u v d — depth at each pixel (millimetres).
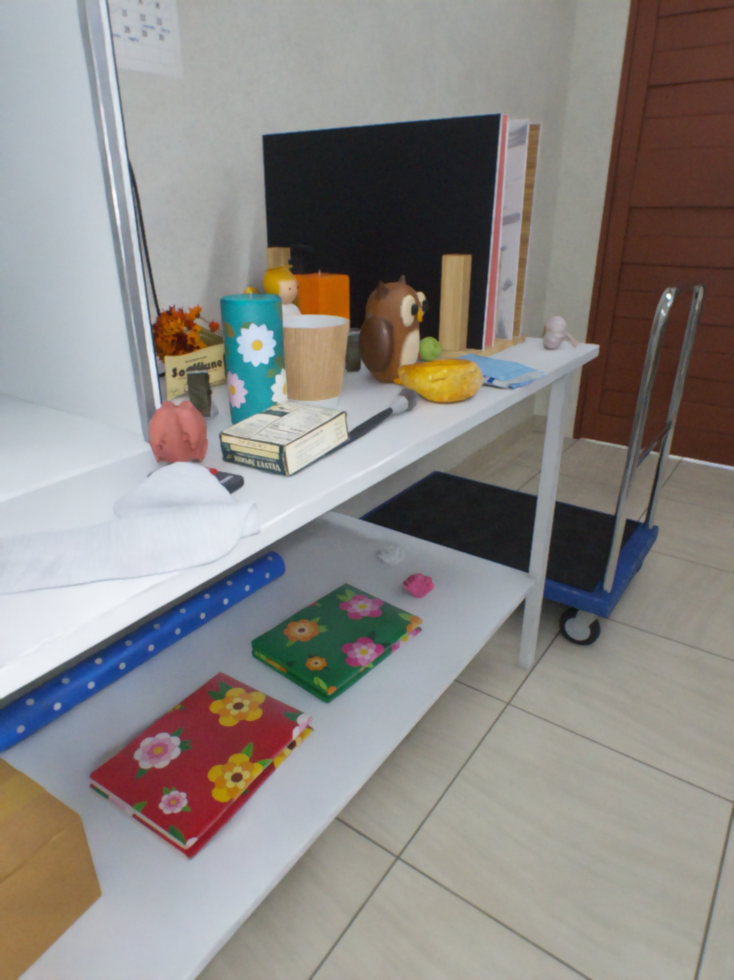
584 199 2616
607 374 2815
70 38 580
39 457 666
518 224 1104
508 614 1301
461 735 1320
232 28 1208
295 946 942
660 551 2015
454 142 1013
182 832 796
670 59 2295
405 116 1708
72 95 605
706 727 1334
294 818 858
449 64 1816
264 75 1296
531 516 1869
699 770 1232
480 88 1982
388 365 924
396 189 1097
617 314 2700
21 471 631
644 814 1144
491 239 1028
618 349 2746
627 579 1575
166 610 1304
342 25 1439
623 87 2403
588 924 968
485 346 1136
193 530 499
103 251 657
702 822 1127
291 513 561
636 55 2344
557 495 2409
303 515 576
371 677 1115
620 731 1326
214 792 850
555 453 1274
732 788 1193
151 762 897
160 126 1137
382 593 1357
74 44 580
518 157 1064
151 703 1059
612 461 2724
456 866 1057
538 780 1214
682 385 1613
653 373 1271
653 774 1224
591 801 1170
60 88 611
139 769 885
